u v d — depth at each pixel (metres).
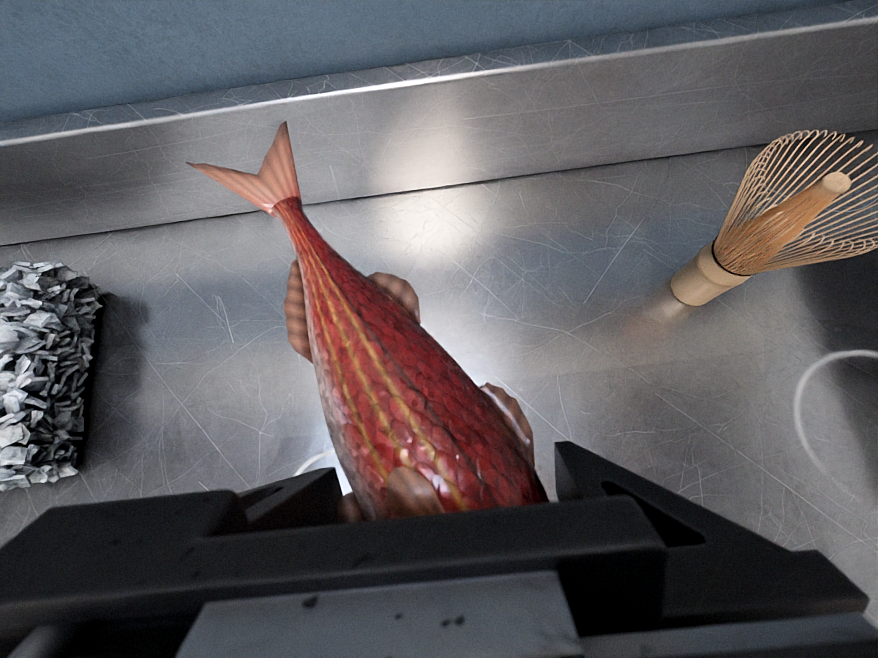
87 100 0.222
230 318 0.274
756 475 0.220
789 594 0.056
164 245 0.297
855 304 0.247
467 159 0.270
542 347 0.252
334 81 0.215
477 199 0.291
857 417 0.226
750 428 0.228
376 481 0.087
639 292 0.259
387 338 0.102
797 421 0.228
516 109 0.235
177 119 0.217
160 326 0.275
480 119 0.239
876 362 0.235
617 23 0.213
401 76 0.213
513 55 0.212
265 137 0.234
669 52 0.209
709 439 0.228
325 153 0.251
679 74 0.223
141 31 0.192
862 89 0.247
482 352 0.254
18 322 0.236
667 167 0.288
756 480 0.220
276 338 0.267
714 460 0.224
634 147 0.276
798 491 0.216
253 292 0.279
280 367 0.260
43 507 0.242
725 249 0.207
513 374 0.248
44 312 0.241
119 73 0.210
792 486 0.217
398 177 0.280
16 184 0.248
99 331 0.278
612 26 0.214
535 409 0.240
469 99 0.224
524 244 0.276
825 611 0.055
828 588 0.056
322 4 0.189
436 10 0.197
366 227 0.289
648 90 0.231
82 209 0.276
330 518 0.093
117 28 0.189
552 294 0.263
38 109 0.224
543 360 0.249
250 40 0.201
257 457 0.242
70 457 0.245
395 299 0.120
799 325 0.245
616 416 0.236
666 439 0.230
